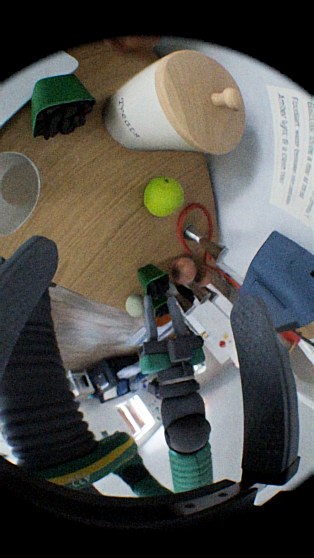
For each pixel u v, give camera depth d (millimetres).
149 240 309
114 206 215
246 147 139
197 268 503
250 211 267
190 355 200
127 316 2101
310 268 137
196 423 140
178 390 172
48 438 198
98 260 271
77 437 257
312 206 111
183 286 527
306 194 108
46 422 239
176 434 131
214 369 5190
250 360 55
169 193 183
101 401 2500
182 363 199
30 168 104
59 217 176
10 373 246
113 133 118
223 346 1412
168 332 3932
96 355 2465
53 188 143
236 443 775
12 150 71
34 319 448
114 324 2052
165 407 166
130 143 129
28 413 224
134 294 387
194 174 242
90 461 178
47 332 467
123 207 225
